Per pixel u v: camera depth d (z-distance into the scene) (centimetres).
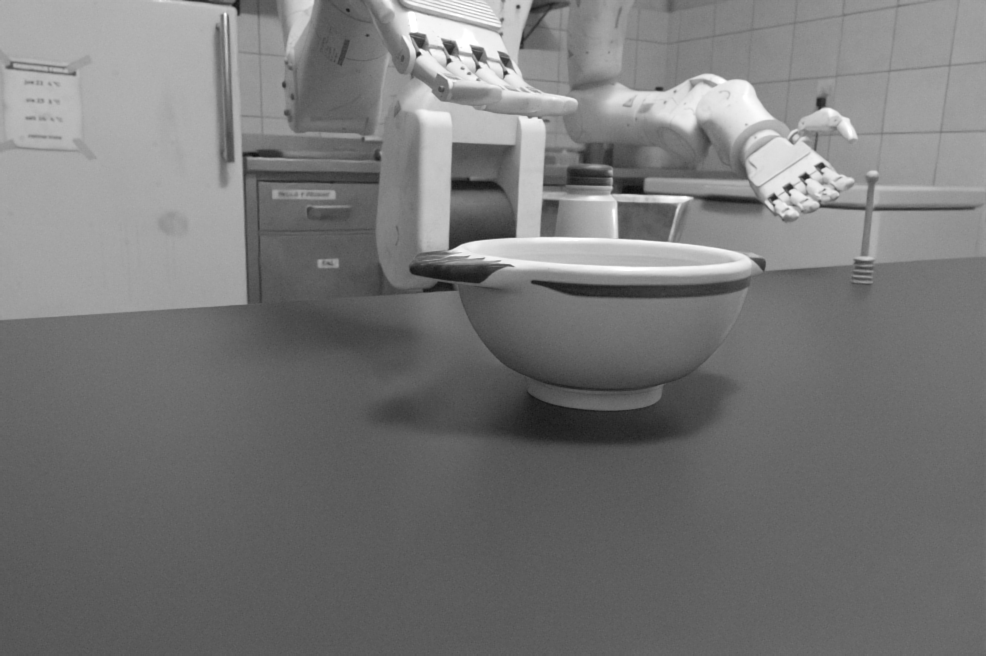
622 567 22.2
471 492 27.0
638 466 29.8
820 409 37.7
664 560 22.7
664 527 24.8
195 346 46.9
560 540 23.7
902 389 41.6
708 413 36.6
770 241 241.8
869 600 20.9
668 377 35.2
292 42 89.7
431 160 107.1
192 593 20.3
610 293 31.8
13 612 19.3
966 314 65.0
